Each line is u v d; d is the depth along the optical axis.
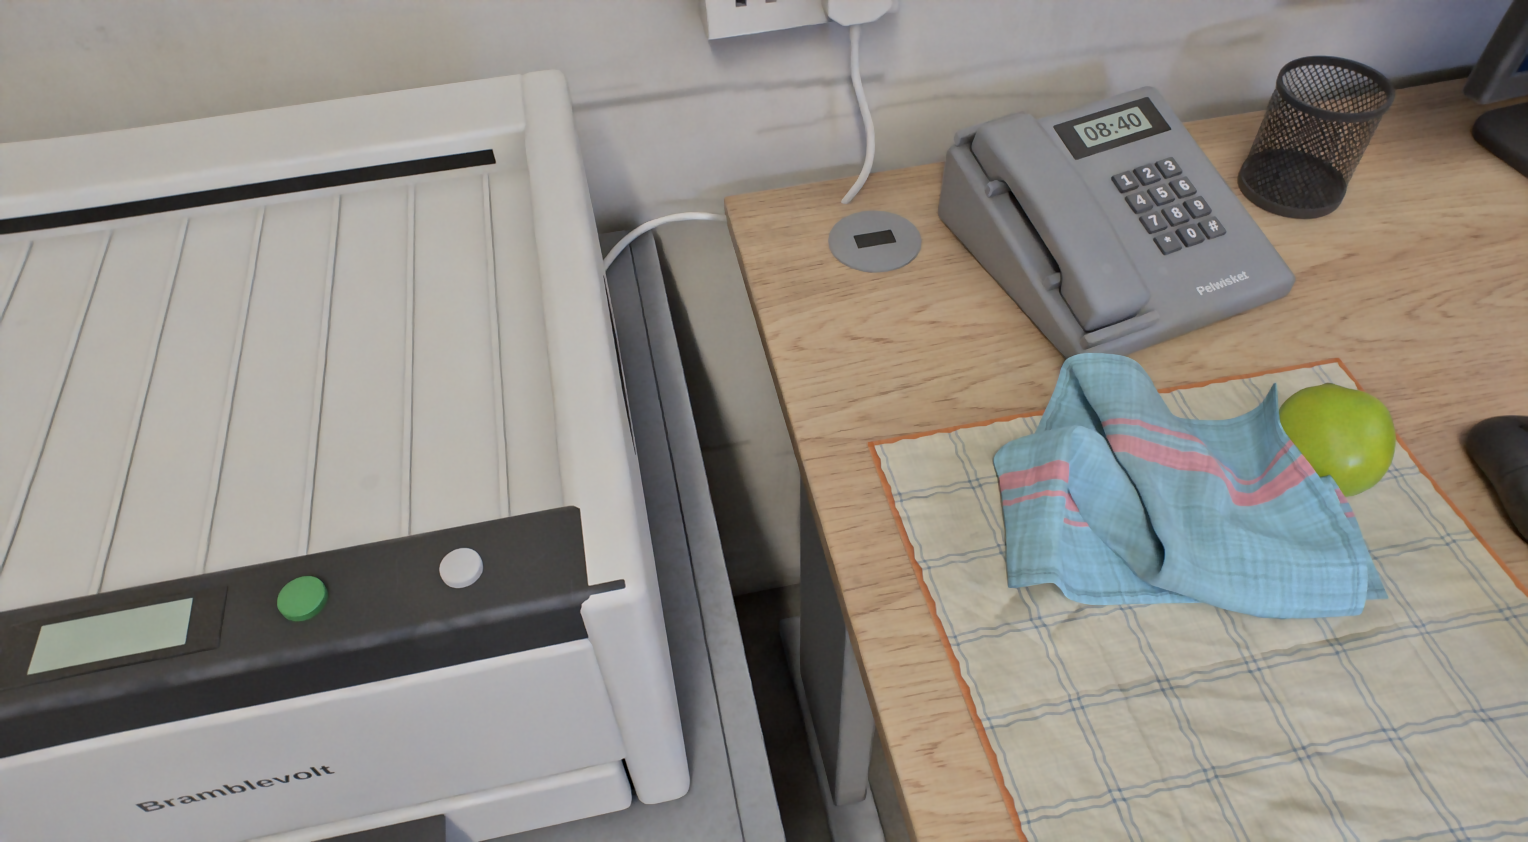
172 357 0.521
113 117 0.746
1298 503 0.618
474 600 0.389
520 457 0.471
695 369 1.074
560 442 0.441
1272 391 0.661
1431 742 0.547
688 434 0.727
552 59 0.782
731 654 0.615
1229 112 0.960
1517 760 0.540
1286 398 0.704
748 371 1.094
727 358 1.072
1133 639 0.590
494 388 0.498
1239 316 0.758
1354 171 0.808
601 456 0.432
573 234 0.528
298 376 0.509
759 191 0.875
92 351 0.526
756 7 0.747
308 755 0.431
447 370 0.509
